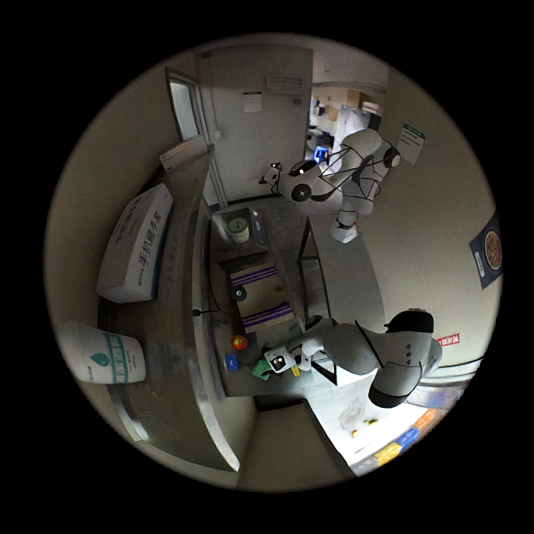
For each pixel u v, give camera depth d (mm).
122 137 124
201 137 362
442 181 310
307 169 412
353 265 849
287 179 451
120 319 148
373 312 701
